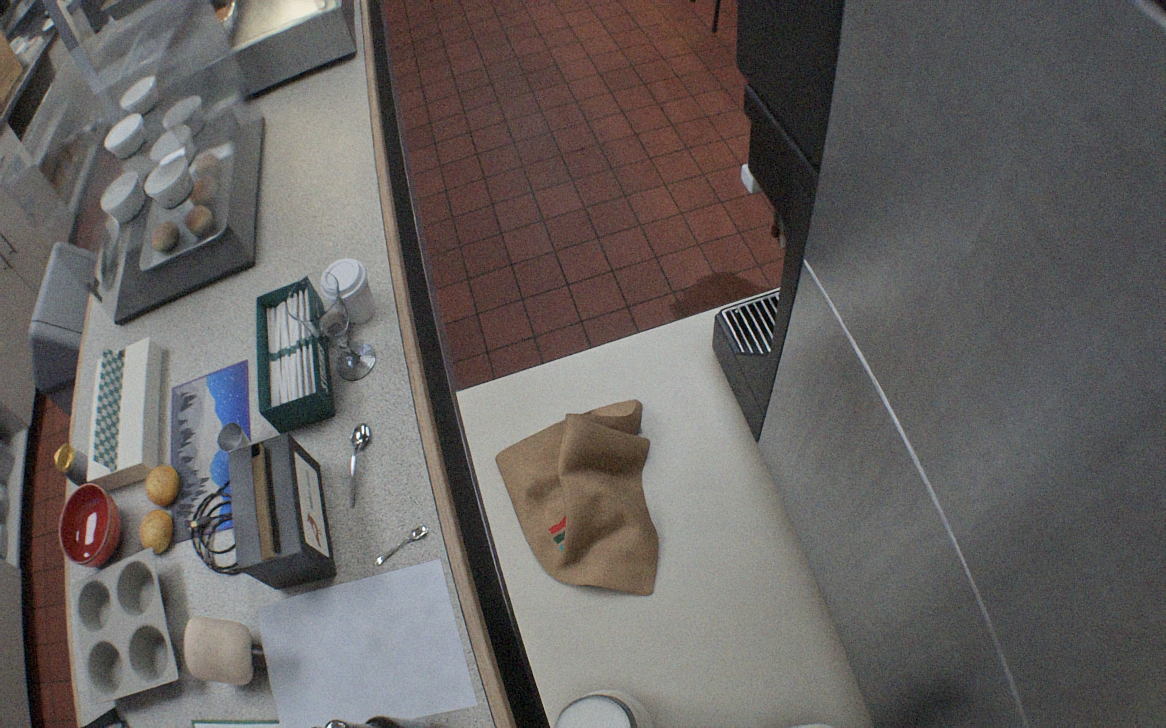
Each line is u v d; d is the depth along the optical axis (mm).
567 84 2845
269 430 1032
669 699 765
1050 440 310
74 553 882
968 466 408
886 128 393
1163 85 165
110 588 845
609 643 814
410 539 915
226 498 969
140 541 939
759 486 904
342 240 1235
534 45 3051
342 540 922
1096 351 257
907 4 316
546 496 925
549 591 859
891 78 365
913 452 488
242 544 812
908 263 424
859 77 400
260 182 1372
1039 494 328
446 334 2206
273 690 786
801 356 677
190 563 914
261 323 1079
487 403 1018
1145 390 225
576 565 870
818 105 471
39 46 2495
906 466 505
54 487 2037
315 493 930
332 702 790
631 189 2458
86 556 895
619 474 918
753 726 731
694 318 1059
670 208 2390
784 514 879
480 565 1431
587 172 2529
